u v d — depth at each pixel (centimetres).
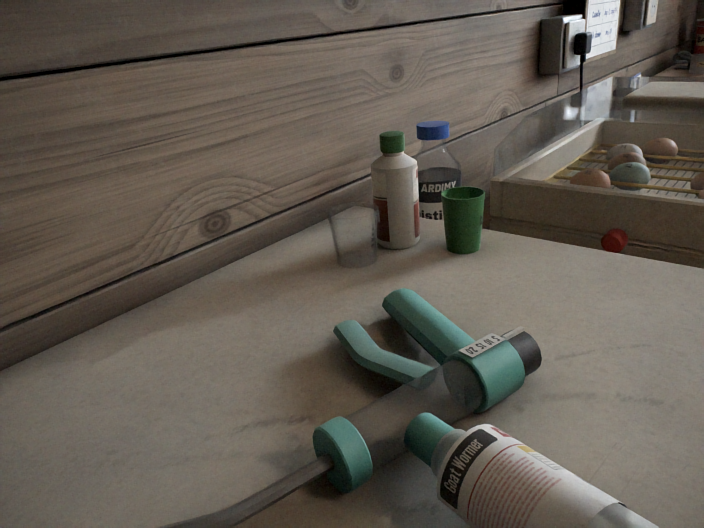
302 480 29.0
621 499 28.9
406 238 60.1
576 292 49.0
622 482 29.9
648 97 75.5
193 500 31.2
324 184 70.8
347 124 71.9
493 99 100.5
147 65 49.9
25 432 37.8
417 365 37.1
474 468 25.9
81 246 48.6
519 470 24.8
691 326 42.8
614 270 52.2
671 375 37.7
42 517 31.0
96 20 45.6
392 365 37.5
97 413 39.0
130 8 47.6
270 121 62.0
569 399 36.3
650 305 46.0
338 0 66.0
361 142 74.7
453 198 59.5
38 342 47.4
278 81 61.7
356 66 71.0
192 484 32.3
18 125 43.0
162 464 34.0
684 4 191.4
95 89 46.8
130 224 51.7
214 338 46.9
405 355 42.4
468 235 57.3
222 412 38.0
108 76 47.4
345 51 68.9
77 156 46.8
